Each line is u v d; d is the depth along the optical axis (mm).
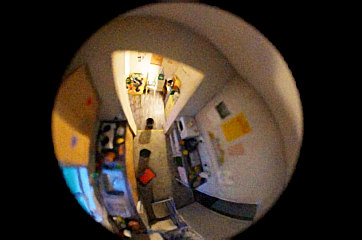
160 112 2658
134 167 1414
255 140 480
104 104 619
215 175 950
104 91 475
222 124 929
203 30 154
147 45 285
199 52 405
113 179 634
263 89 254
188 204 1305
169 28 183
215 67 557
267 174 224
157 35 225
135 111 2211
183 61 487
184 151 1287
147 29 153
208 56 439
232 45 153
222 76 672
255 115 485
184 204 1279
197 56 445
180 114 1378
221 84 803
